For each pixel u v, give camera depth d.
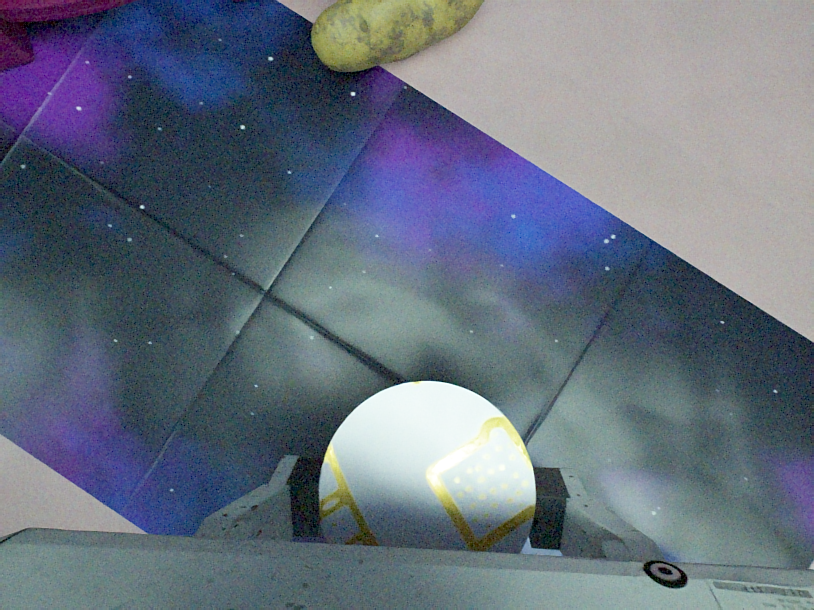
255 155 0.297
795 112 0.300
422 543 0.138
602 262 0.294
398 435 0.143
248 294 0.293
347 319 0.292
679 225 0.296
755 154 0.298
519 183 0.297
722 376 0.291
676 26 0.302
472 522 0.139
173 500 0.287
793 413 0.290
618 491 0.288
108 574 0.102
